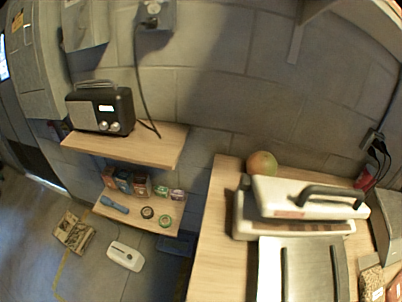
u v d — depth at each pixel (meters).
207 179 0.779
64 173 1.062
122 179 0.759
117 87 0.454
